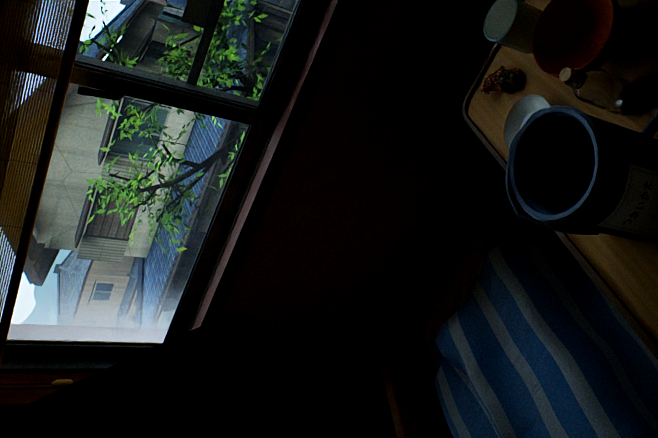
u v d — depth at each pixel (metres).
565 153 0.453
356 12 0.888
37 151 0.855
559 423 0.683
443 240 1.257
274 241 1.081
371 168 1.071
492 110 0.689
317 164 1.020
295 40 0.943
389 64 0.961
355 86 0.961
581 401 0.653
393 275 1.260
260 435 1.405
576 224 0.372
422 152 1.095
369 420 1.550
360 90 0.969
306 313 1.224
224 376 0.053
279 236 1.079
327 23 0.869
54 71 0.802
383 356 1.033
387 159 1.073
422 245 1.241
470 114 0.737
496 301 0.863
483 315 0.875
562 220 0.358
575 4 0.559
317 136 0.988
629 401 0.658
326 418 1.469
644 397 0.683
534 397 0.734
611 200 0.351
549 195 0.429
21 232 0.916
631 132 0.401
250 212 1.002
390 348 1.059
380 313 1.141
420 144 1.082
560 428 0.679
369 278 1.236
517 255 0.895
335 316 1.264
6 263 0.936
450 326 0.904
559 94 0.578
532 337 0.757
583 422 0.641
